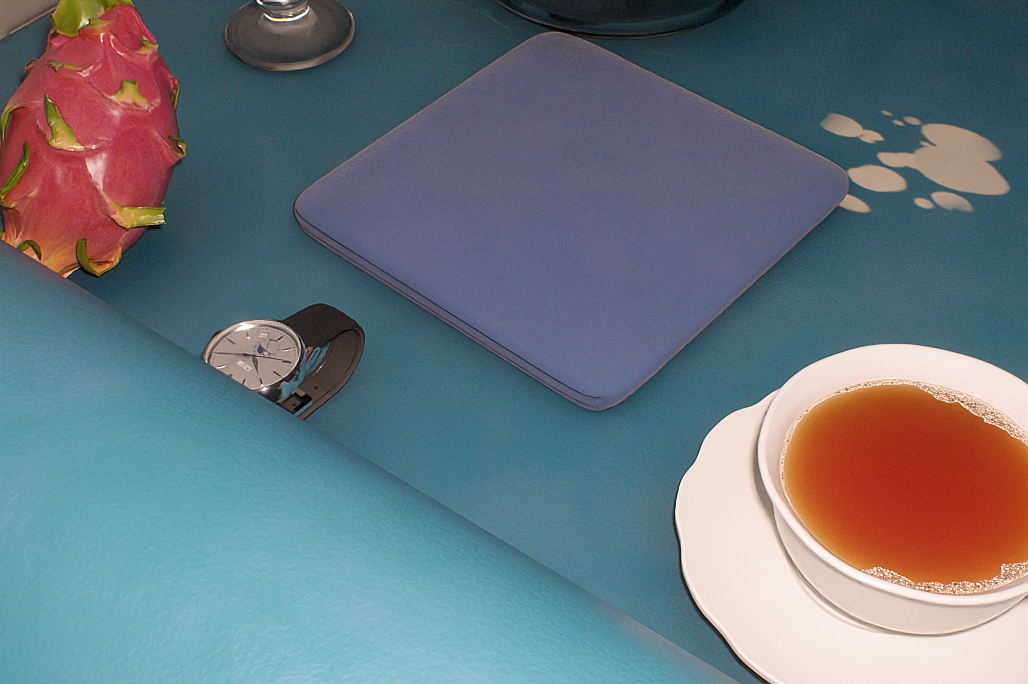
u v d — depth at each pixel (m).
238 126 0.636
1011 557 0.399
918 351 0.445
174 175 0.610
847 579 0.396
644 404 0.511
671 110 0.620
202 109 0.646
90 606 0.282
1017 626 0.428
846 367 0.444
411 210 0.571
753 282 0.548
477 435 0.501
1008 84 0.654
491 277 0.542
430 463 0.491
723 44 0.680
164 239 0.580
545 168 0.590
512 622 0.283
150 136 0.538
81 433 0.312
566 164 0.593
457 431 0.502
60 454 0.307
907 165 0.610
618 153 0.597
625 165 0.591
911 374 0.447
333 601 0.280
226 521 0.295
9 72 0.669
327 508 0.304
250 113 0.643
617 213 0.568
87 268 0.540
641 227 0.562
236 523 0.295
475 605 0.285
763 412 0.485
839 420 0.438
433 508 0.326
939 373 0.445
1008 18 0.695
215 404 0.335
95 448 0.309
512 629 0.281
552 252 0.552
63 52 0.529
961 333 0.536
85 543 0.290
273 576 0.283
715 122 0.614
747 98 0.648
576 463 0.491
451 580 0.291
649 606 0.448
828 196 0.579
